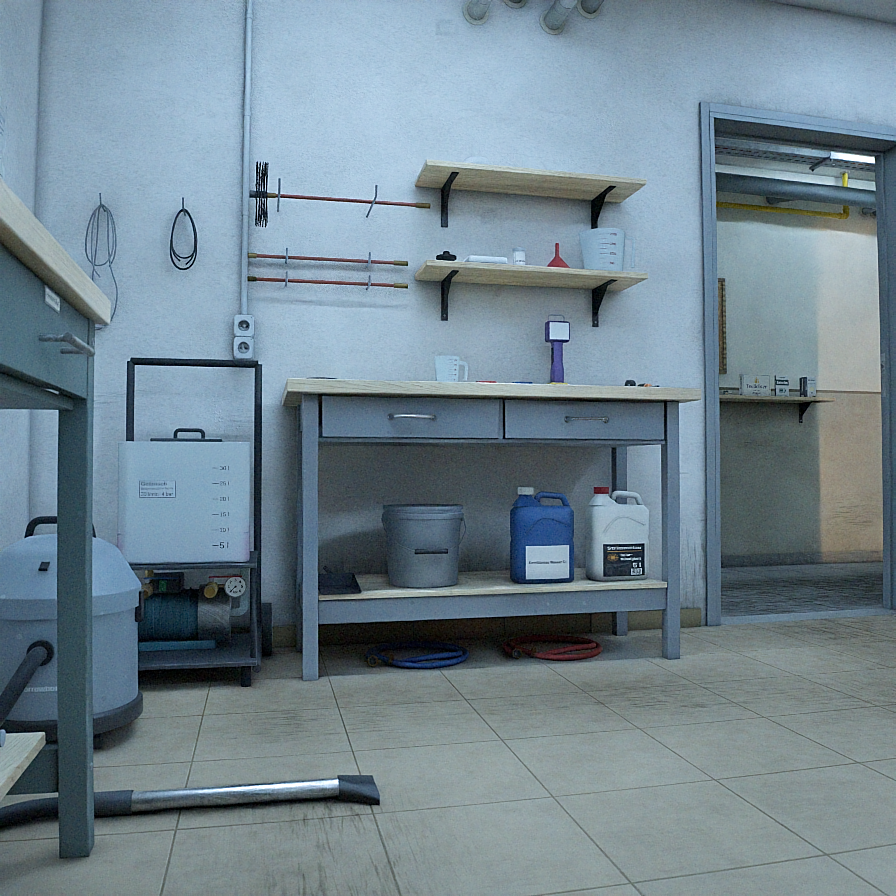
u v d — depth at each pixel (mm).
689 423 3161
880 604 3607
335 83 2887
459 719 1976
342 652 2710
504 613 2483
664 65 3179
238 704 2096
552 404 2522
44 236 919
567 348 3057
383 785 1556
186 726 1909
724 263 5115
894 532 3468
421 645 2769
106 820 1381
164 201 2746
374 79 2919
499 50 3027
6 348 857
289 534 2812
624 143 3131
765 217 5192
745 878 1181
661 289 3150
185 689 2236
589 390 2491
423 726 1922
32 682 1645
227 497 2300
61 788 1239
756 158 4678
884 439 3530
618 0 3142
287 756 1713
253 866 1226
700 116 3199
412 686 2282
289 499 2815
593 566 2638
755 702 2101
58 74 2677
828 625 3134
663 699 2140
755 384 5021
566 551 2595
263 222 2726
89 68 2700
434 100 2967
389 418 2403
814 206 5277
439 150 2966
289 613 2805
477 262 2759
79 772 1246
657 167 3160
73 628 1250
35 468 2634
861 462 5306
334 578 2521
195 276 2763
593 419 2502
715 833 1335
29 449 2627
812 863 1222
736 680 2329
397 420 2413
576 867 1225
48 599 1649
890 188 3486
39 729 1634
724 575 4665
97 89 2705
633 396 2523
